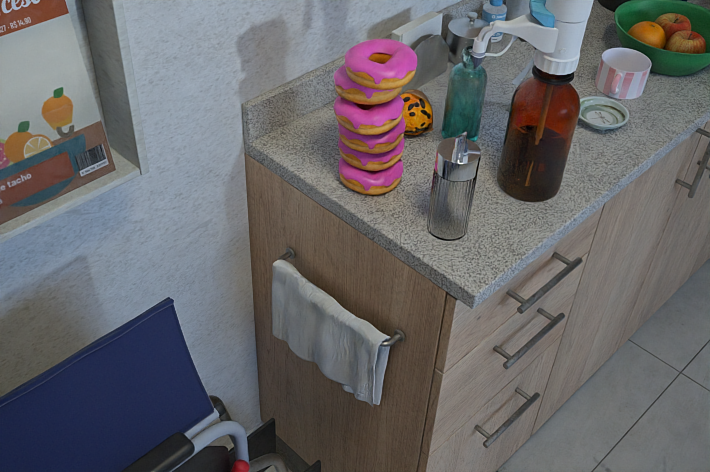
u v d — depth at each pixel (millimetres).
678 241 1994
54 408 1051
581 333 1766
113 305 1356
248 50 1285
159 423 1163
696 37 1568
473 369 1371
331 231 1316
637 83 1501
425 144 1388
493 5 1619
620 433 2050
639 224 1662
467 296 1142
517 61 1609
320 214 1316
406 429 1440
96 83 1095
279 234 1442
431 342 1259
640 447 2022
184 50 1192
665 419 2087
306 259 1415
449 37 1557
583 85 1552
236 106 1329
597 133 1434
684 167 1692
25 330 1243
